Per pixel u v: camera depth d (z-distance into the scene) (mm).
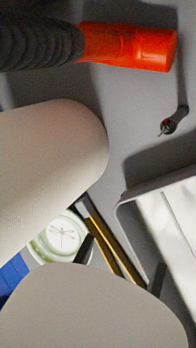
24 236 236
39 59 154
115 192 388
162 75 329
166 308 128
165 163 355
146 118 348
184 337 126
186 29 309
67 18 348
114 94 353
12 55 134
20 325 112
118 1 324
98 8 333
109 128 367
